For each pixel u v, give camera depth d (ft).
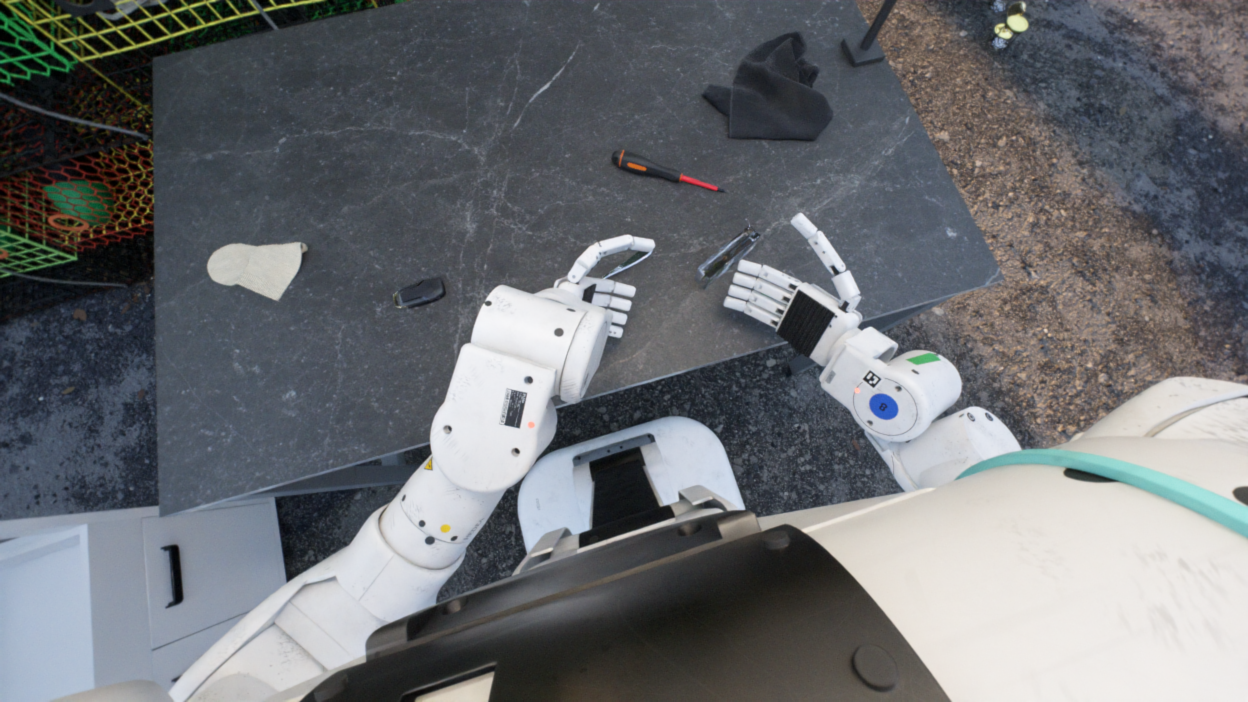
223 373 2.098
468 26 2.622
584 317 1.135
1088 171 5.338
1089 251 5.071
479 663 0.266
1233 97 5.619
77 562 2.929
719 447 3.310
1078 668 0.198
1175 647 0.197
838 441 4.537
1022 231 5.134
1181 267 5.021
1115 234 5.125
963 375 4.708
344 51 2.578
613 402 4.638
